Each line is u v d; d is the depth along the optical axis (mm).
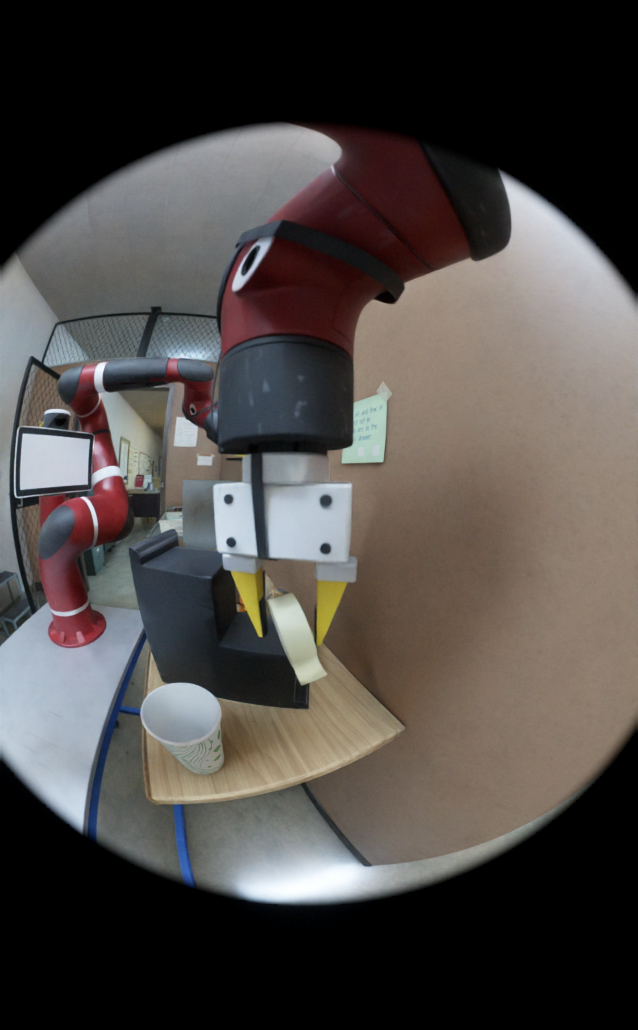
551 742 62
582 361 74
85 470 471
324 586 145
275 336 94
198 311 1805
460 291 158
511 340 130
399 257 60
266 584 707
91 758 124
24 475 273
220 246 952
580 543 100
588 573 91
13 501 700
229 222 716
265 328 93
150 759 134
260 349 96
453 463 215
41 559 317
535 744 76
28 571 1272
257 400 101
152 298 1394
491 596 172
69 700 211
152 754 143
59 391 358
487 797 77
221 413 116
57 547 339
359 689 315
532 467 140
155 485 8002
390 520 300
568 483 110
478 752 127
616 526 70
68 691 230
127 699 814
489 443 176
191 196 383
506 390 150
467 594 196
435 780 155
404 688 252
